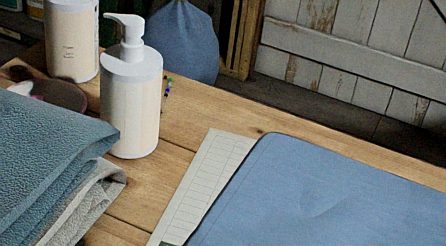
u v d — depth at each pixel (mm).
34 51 1003
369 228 772
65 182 643
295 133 910
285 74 2611
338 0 2347
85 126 693
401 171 869
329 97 2591
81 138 662
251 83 2608
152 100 783
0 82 928
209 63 2385
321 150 882
